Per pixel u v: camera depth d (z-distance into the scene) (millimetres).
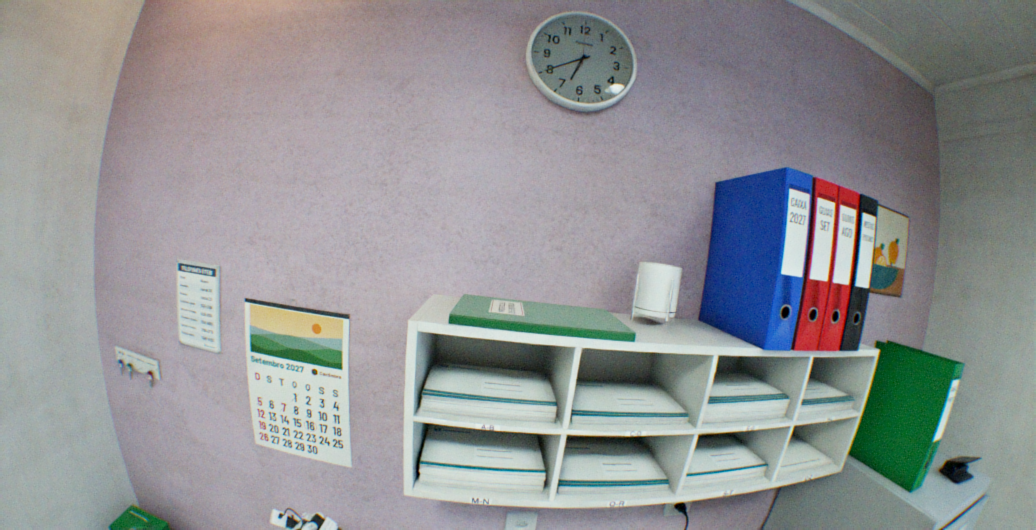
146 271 794
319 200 826
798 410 679
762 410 693
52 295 581
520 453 725
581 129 857
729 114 880
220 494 872
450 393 644
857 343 661
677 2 841
